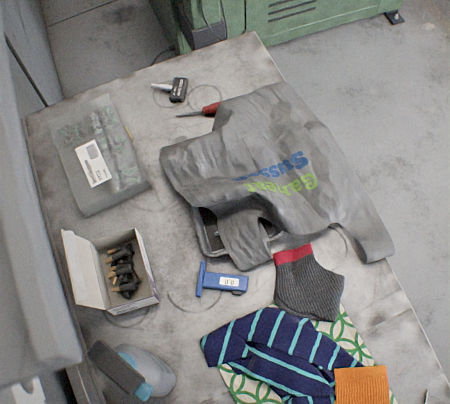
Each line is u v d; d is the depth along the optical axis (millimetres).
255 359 716
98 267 769
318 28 2023
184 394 718
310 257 766
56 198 859
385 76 1969
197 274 793
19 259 206
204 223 824
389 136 1853
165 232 824
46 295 202
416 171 1789
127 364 514
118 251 799
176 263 802
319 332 724
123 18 2170
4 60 279
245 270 792
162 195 851
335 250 797
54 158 893
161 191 854
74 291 658
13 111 262
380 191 1764
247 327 737
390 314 750
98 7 2214
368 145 1841
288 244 806
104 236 826
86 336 759
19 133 260
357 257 791
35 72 1505
